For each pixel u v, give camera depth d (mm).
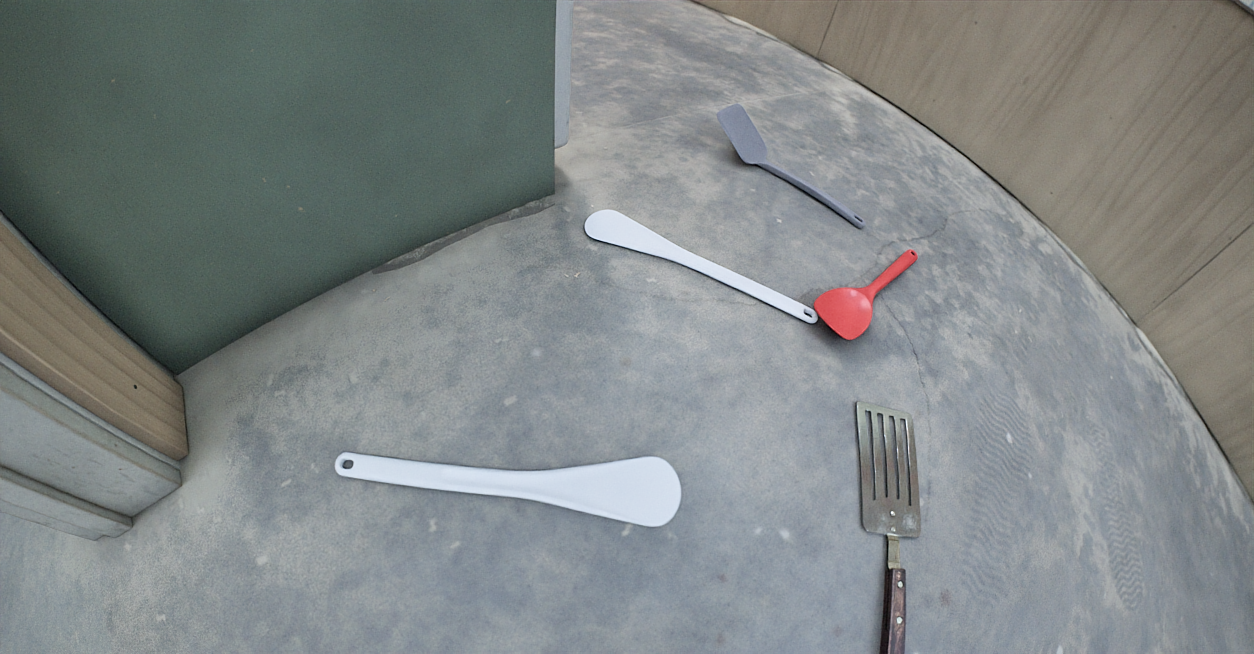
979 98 730
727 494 343
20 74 87
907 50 815
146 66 155
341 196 349
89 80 128
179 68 174
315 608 252
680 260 478
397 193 389
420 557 289
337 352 376
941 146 841
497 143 421
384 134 333
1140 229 519
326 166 318
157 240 241
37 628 149
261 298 360
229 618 229
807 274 500
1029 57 577
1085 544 321
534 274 453
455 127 375
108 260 213
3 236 114
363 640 247
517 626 271
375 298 416
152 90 169
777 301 459
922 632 279
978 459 379
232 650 215
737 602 294
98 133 154
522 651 262
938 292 520
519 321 418
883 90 933
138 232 223
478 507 317
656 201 543
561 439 357
